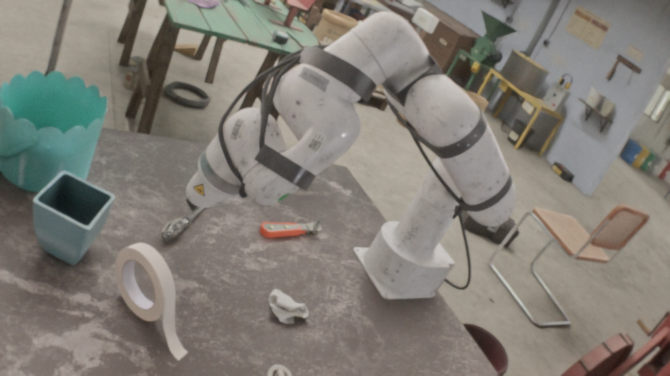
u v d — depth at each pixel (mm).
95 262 655
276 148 643
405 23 633
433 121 623
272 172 625
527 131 5677
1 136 663
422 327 861
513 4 6816
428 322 881
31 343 500
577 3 5890
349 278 892
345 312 811
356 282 891
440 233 877
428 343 831
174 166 939
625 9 5275
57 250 605
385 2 4751
